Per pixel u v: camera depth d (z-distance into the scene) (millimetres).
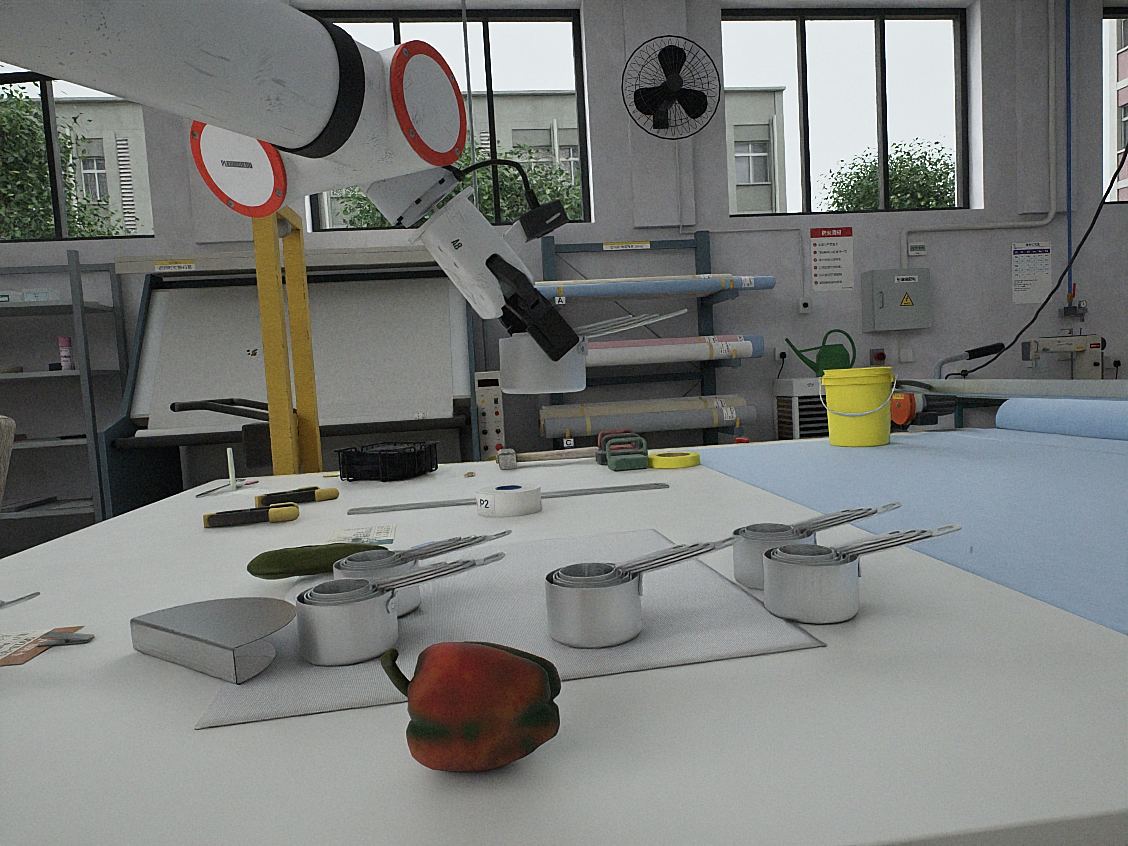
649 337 4822
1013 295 5086
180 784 432
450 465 1997
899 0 4908
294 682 570
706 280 4311
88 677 608
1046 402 1983
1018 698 479
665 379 4741
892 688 504
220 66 363
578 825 371
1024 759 407
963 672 522
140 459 3975
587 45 4653
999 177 5021
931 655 555
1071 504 1053
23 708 554
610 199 4734
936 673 523
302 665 604
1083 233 5117
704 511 1159
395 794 408
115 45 322
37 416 4435
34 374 3963
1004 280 5075
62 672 623
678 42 4319
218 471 4455
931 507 1088
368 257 3973
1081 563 766
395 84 459
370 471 1745
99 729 511
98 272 4419
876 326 4827
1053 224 5088
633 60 4633
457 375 4133
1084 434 1824
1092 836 357
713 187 4804
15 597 877
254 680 578
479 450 3917
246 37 368
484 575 849
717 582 768
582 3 4644
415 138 476
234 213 4427
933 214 4985
